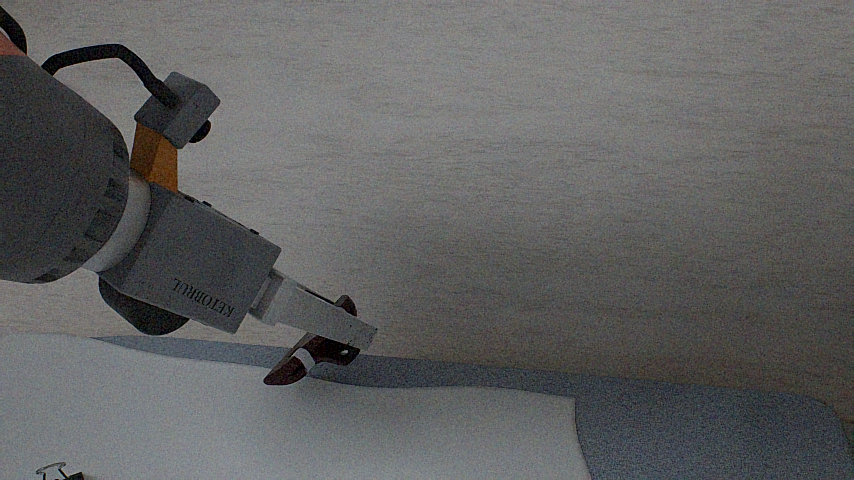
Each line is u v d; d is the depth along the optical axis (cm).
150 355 70.6
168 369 68.8
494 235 69.5
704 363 71.0
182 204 48.2
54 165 41.3
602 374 73.1
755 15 59.0
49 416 63.9
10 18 42.5
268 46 66.1
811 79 60.1
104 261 47.8
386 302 74.0
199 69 67.9
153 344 72.2
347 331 61.5
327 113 67.6
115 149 45.8
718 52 60.4
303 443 60.7
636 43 61.2
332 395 65.4
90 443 61.1
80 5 67.5
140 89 69.6
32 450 60.6
